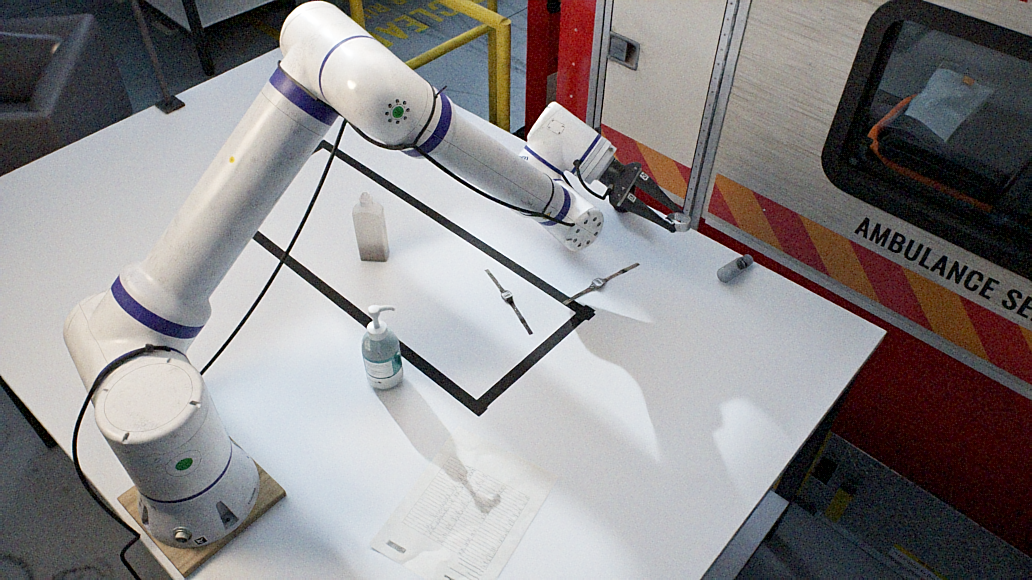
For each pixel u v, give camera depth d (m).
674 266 1.811
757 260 2.275
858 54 1.744
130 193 1.988
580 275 1.790
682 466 1.451
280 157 1.237
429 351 1.637
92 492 1.279
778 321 1.696
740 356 1.629
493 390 1.569
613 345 1.649
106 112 2.960
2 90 2.978
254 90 2.312
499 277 1.786
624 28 2.168
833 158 1.923
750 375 1.596
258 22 4.408
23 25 2.928
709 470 1.446
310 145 1.259
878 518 2.217
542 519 1.378
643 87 2.231
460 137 1.270
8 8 4.518
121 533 2.314
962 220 1.808
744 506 1.396
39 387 1.573
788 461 1.459
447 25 4.389
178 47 4.222
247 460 1.387
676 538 1.354
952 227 1.804
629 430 1.505
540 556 1.332
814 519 2.348
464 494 1.411
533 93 2.610
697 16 1.986
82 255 1.833
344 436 1.495
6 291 1.754
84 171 2.049
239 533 1.357
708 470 1.446
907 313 2.015
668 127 2.244
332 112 1.245
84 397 1.556
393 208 1.949
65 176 2.034
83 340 1.290
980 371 1.956
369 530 1.364
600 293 1.752
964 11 1.557
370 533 1.360
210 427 1.224
